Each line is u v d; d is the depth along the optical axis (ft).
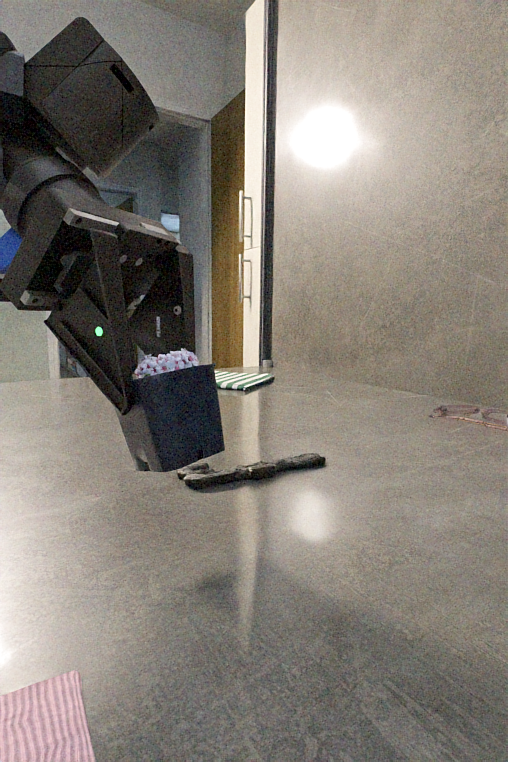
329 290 3.262
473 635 0.664
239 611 0.707
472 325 2.366
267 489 1.194
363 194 2.930
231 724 0.516
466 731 0.513
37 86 0.908
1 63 0.870
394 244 2.749
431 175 2.509
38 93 0.910
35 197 0.894
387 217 2.780
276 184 3.708
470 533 0.970
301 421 1.954
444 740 0.502
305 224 3.435
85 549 0.886
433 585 0.782
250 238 5.107
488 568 0.838
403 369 2.757
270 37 3.603
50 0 6.631
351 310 3.091
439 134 2.453
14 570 0.814
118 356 0.798
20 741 0.482
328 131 3.161
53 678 0.562
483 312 2.312
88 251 0.871
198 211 9.463
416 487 1.222
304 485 1.225
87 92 0.914
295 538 0.936
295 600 0.735
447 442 1.659
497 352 2.266
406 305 2.706
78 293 0.849
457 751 0.490
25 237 0.813
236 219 7.440
